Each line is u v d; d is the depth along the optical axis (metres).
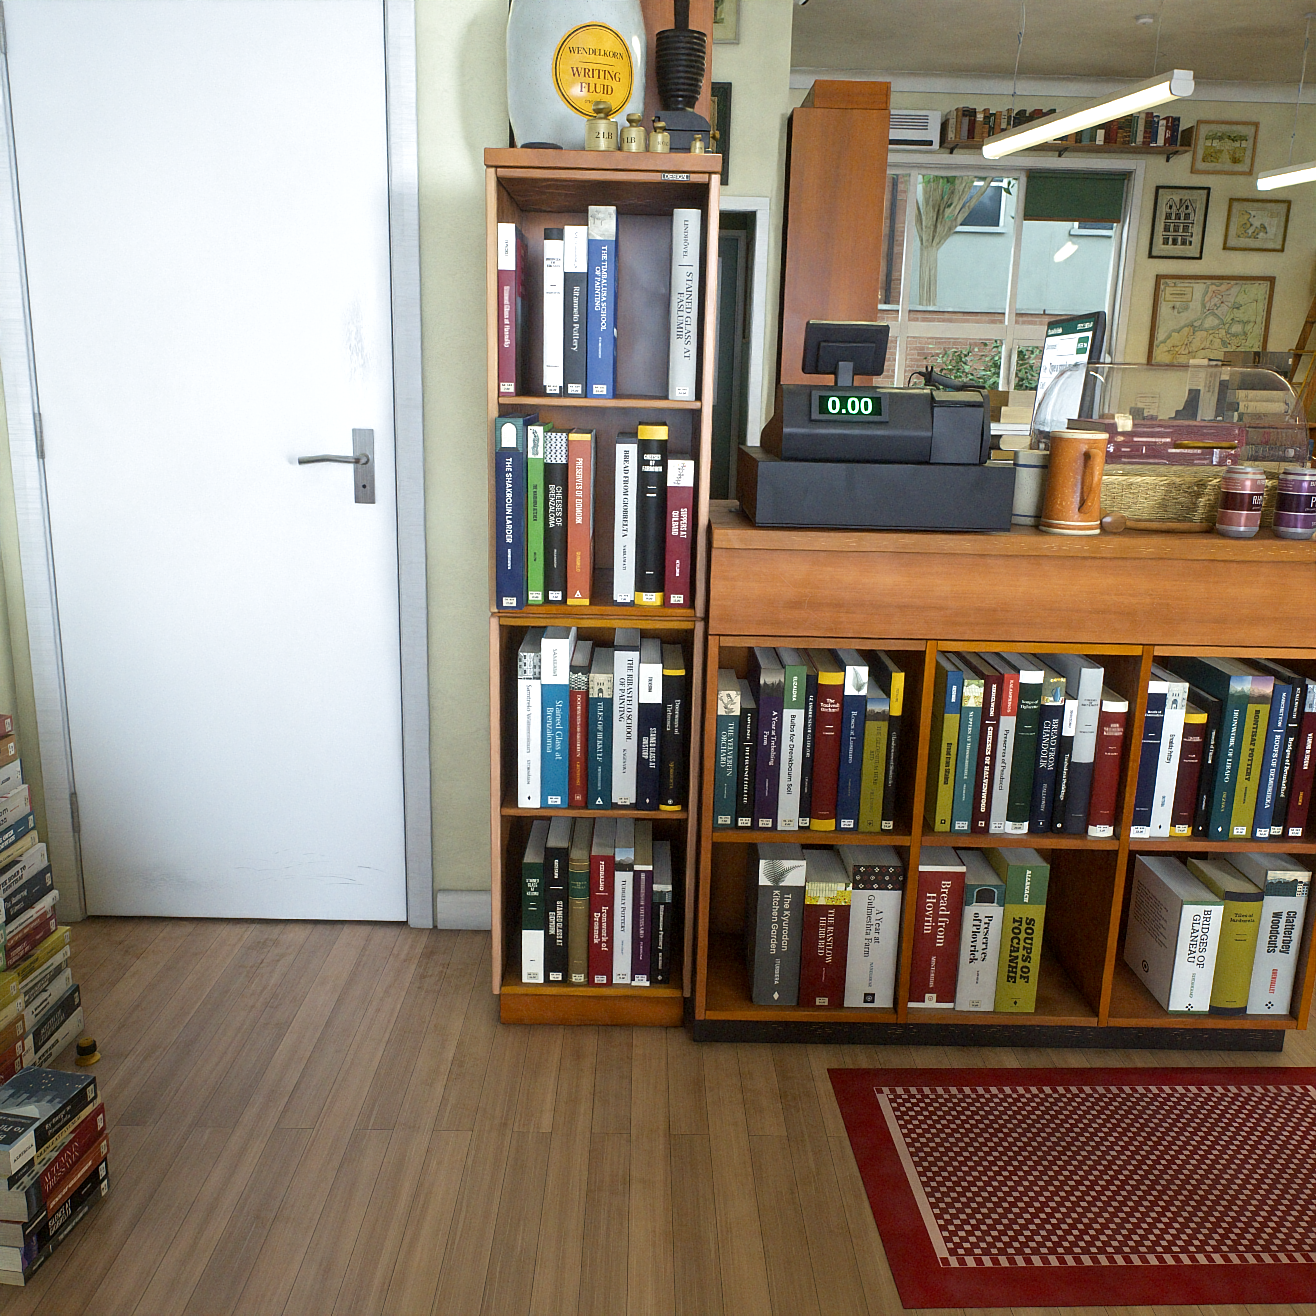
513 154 1.864
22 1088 1.679
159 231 2.296
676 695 2.085
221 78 2.234
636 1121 1.965
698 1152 1.890
